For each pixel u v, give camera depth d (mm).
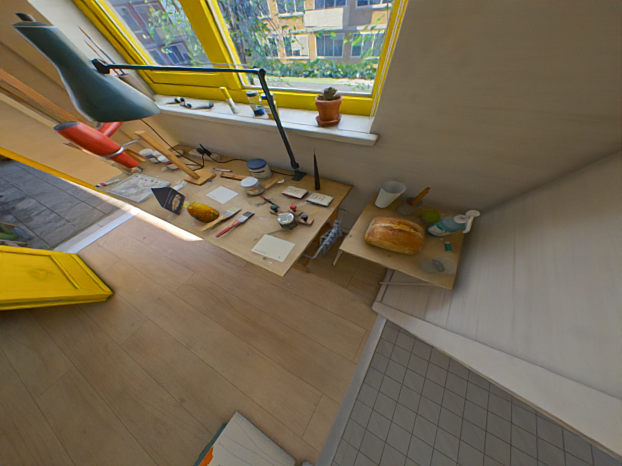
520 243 402
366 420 798
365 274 1204
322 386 879
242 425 796
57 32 238
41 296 941
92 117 306
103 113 300
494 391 821
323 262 1282
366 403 831
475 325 388
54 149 1146
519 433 742
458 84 324
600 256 265
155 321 1128
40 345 1096
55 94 1048
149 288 1268
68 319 1180
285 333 1030
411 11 269
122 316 1164
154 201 791
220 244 619
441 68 314
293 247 588
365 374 893
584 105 286
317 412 826
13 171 2506
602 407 186
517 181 450
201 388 911
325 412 824
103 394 928
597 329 227
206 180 838
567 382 217
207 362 976
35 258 1224
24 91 692
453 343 399
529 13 232
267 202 729
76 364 1020
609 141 313
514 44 259
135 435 828
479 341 359
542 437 731
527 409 780
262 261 566
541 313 291
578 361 227
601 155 335
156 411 872
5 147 1004
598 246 273
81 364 1018
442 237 587
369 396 844
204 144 991
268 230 640
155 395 909
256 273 1272
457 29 267
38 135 1072
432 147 458
